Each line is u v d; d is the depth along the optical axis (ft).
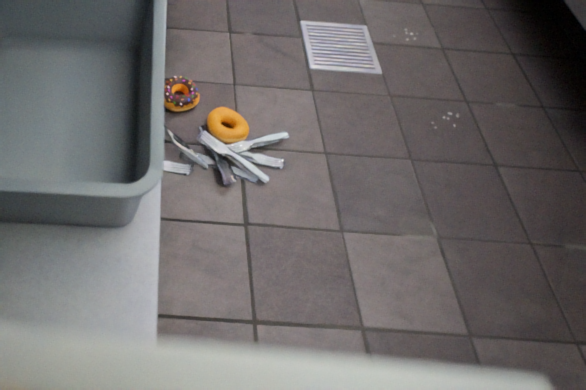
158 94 1.706
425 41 3.952
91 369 0.392
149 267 1.789
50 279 1.742
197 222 2.885
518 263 2.845
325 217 2.947
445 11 4.200
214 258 2.756
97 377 0.389
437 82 3.687
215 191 3.011
